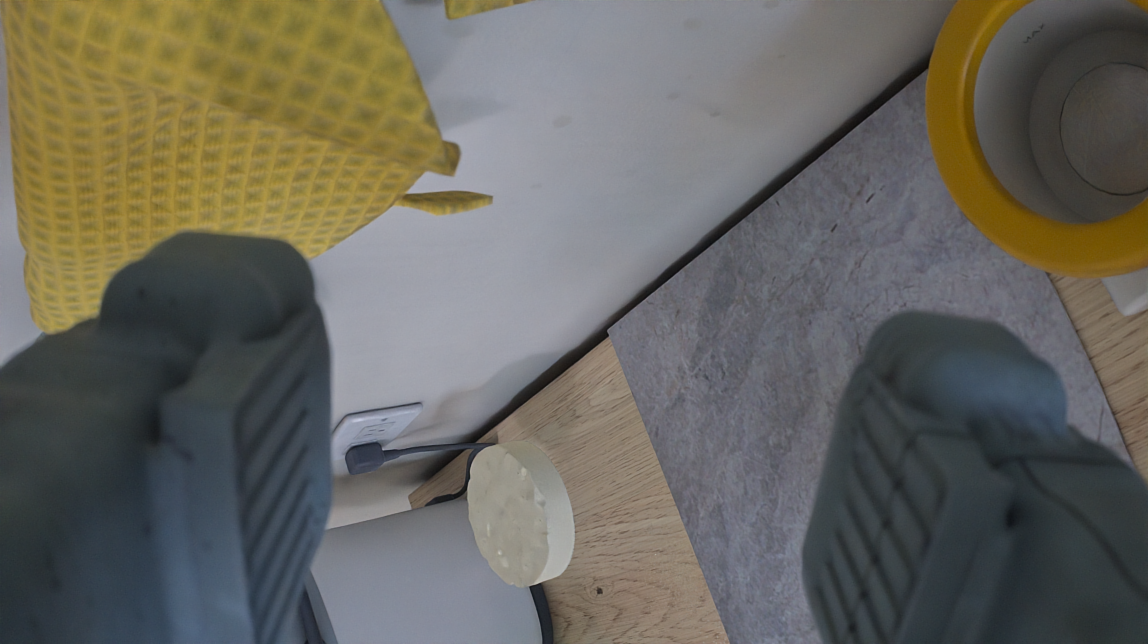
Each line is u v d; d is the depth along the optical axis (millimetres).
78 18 116
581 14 287
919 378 90
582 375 682
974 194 267
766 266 512
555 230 459
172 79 131
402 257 418
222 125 172
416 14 254
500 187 389
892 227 436
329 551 679
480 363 639
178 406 67
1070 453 86
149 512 68
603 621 693
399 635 654
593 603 702
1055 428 88
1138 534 66
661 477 615
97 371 75
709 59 346
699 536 583
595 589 698
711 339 556
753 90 386
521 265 487
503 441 795
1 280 282
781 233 499
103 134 148
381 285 440
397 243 402
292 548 93
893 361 99
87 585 56
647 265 569
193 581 73
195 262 87
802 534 506
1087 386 351
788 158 481
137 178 174
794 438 506
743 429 540
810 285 486
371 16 132
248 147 185
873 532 89
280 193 210
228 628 75
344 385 569
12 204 245
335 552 679
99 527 58
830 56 379
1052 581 64
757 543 538
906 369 95
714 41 334
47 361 75
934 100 274
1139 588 57
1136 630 52
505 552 614
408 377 606
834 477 105
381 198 233
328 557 671
